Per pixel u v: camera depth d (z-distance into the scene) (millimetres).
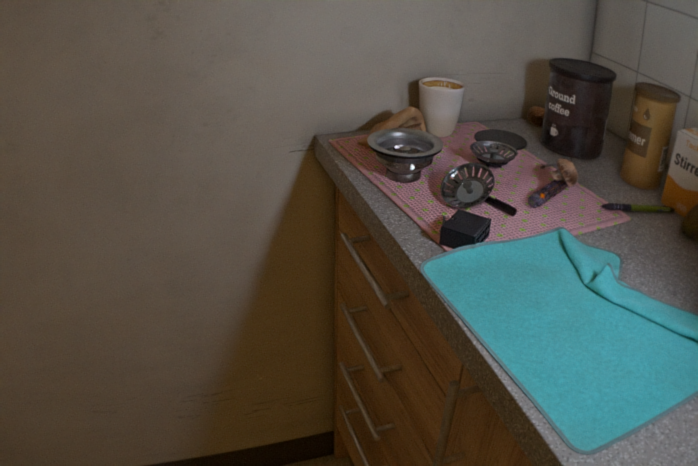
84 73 861
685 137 784
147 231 1045
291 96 1005
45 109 866
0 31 769
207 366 1251
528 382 525
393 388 967
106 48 853
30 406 1152
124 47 863
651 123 844
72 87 865
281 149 1051
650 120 843
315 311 1266
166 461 1368
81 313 1083
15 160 888
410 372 878
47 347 1094
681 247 742
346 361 1242
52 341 1091
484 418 658
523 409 497
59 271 1022
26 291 1017
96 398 1200
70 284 1043
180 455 1371
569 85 944
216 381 1281
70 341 1105
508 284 661
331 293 1255
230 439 1393
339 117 1054
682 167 803
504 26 1057
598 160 1000
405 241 742
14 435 1178
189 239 1082
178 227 1062
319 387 1391
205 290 1150
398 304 886
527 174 923
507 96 1142
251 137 1020
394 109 1080
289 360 1315
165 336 1175
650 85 871
